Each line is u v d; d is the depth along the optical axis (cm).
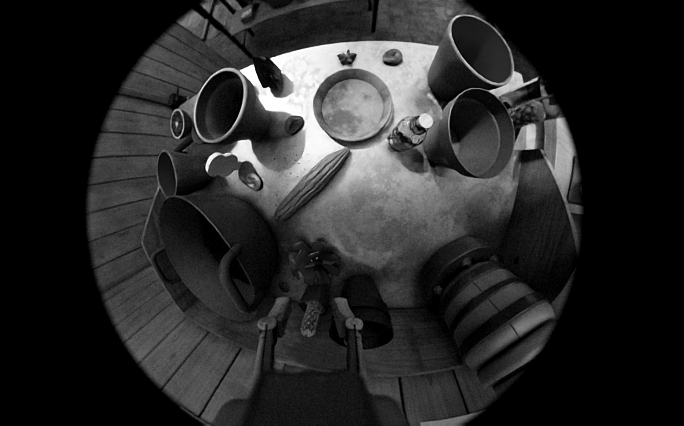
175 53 32.9
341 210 25.2
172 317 23.1
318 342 23.6
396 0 49.8
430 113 17.9
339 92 18.7
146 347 12.4
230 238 16.5
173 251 22.8
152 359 11.0
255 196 27.0
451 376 13.7
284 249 29.8
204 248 30.6
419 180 21.6
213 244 32.1
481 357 8.7
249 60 83.9
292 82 19.4
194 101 22.2
